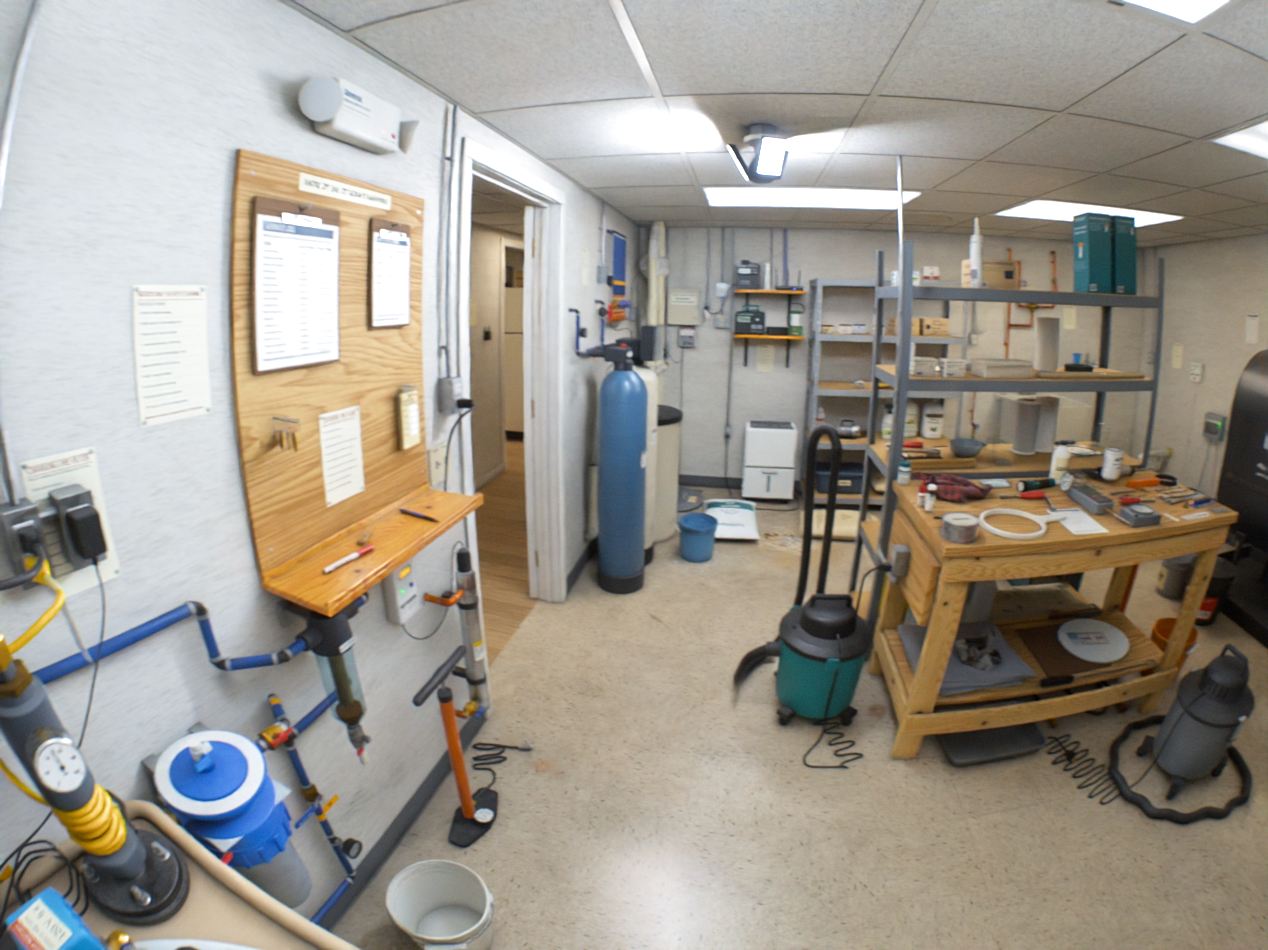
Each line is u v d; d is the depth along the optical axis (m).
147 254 0.595
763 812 1.200
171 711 0.526
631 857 1.051
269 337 0.827
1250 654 1.008
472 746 1.467
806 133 1.676
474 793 1.247
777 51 1.088
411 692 1.220
